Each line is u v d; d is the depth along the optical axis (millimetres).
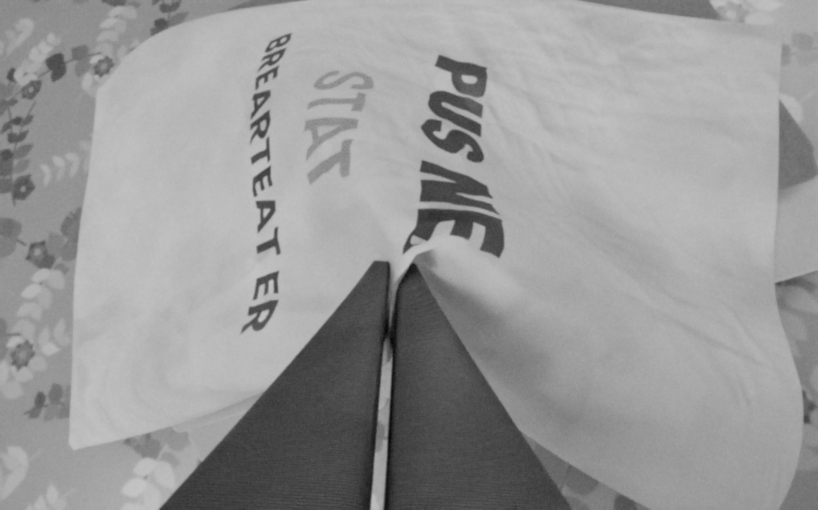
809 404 170
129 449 215
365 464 59
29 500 218
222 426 208
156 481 209
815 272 182
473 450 62
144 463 212
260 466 57
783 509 163
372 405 68
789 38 210
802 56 207
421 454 61
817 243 168
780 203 175
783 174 172
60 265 252
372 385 71
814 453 166
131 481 211
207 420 194
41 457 223
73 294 246
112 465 215
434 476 58
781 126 178
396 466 60
